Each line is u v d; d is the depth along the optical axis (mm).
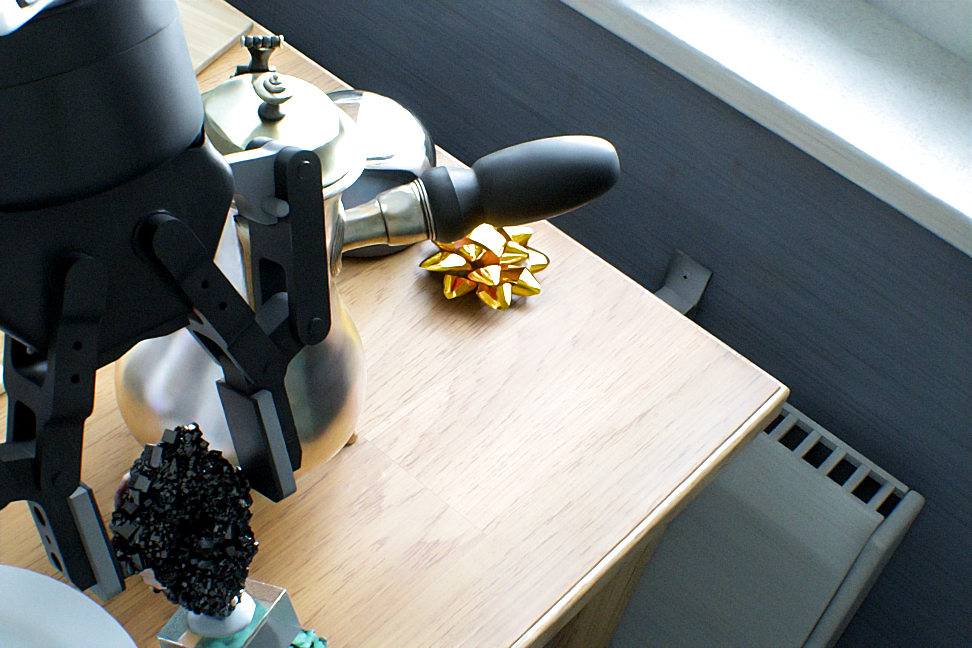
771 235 1110
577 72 1158
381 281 957
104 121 357
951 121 1040
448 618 785
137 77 360
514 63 1196
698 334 980
